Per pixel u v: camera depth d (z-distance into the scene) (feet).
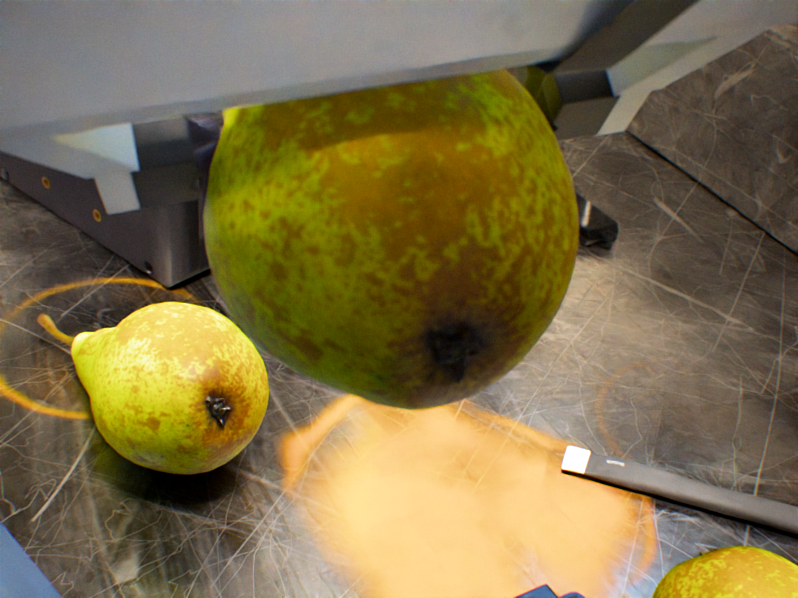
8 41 0.359
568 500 1.286
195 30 0.376
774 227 1.782
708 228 1.806
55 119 0.411
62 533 1.198
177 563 1.175
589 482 1.312
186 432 1.149
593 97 0.574
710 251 1.749
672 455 1.362
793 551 1.248
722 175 1.863
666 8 0.411
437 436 1.359
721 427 1.411
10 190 1.756
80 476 1.267
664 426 1.405
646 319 1.590
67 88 0.393
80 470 1.275
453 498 1.276
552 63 0.479
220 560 1.182
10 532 1.194
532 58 0.451
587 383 1.464
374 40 0.407
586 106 0.580
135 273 1.597
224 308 1.543
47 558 1.169
